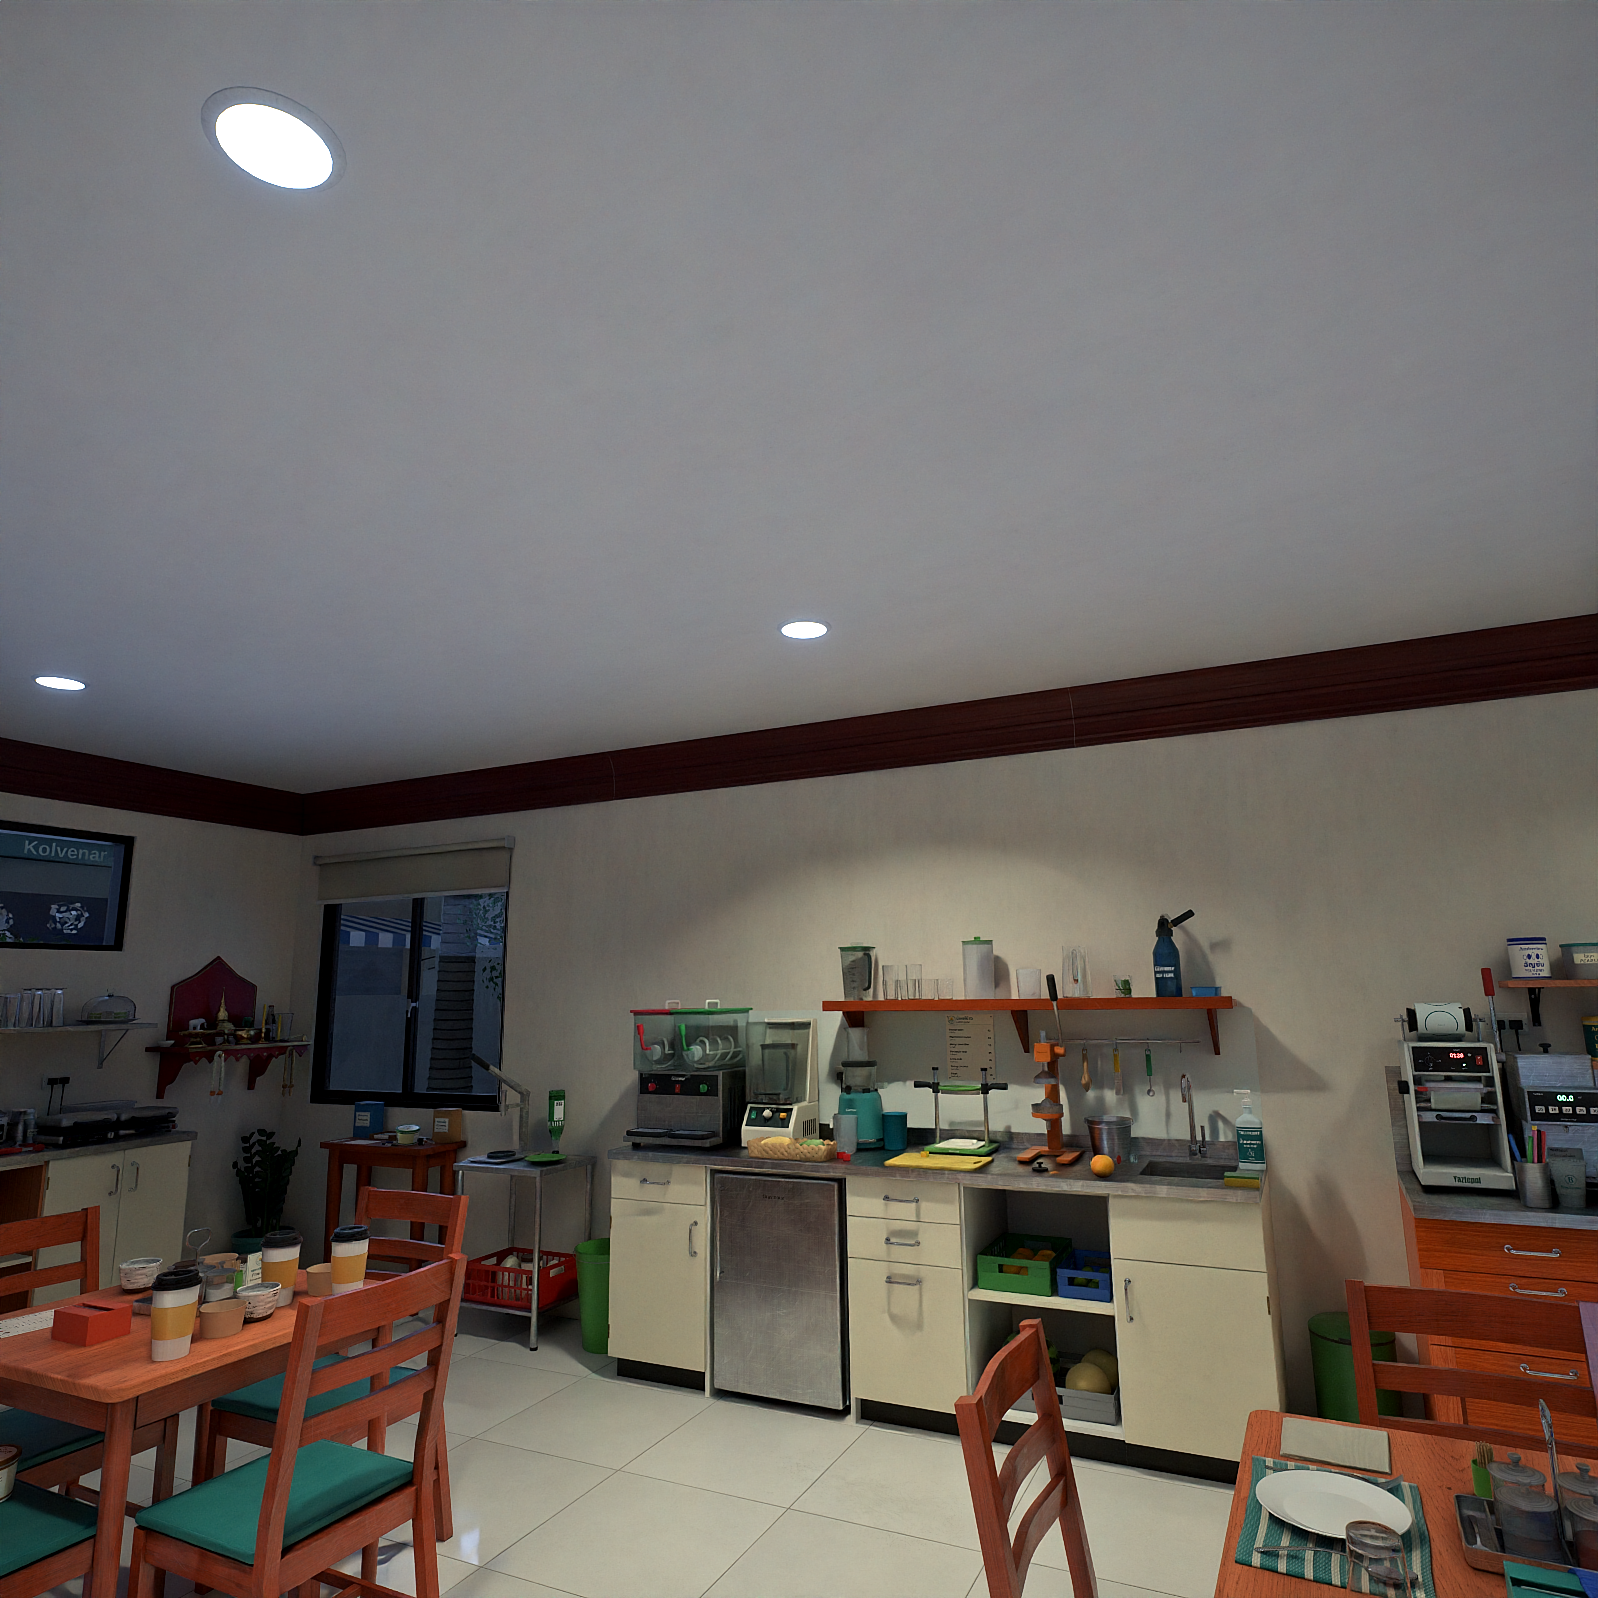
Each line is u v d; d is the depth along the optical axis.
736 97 1.372
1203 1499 2.974
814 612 3.245
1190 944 3.825
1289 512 2.609
